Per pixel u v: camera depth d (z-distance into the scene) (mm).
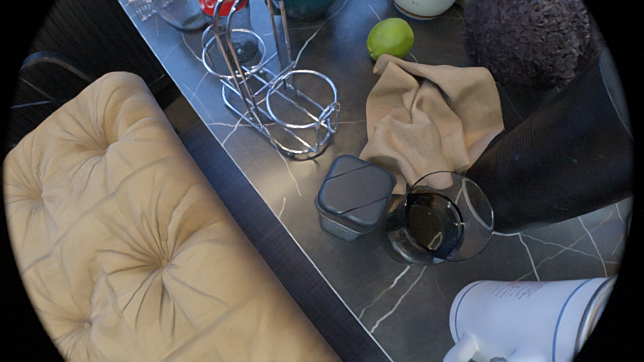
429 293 276
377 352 883
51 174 614
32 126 794
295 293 953
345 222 211
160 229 570
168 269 563
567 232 295
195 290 506
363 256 290
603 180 150
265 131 344
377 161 299
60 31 679
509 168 228
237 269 533
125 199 578
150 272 561
